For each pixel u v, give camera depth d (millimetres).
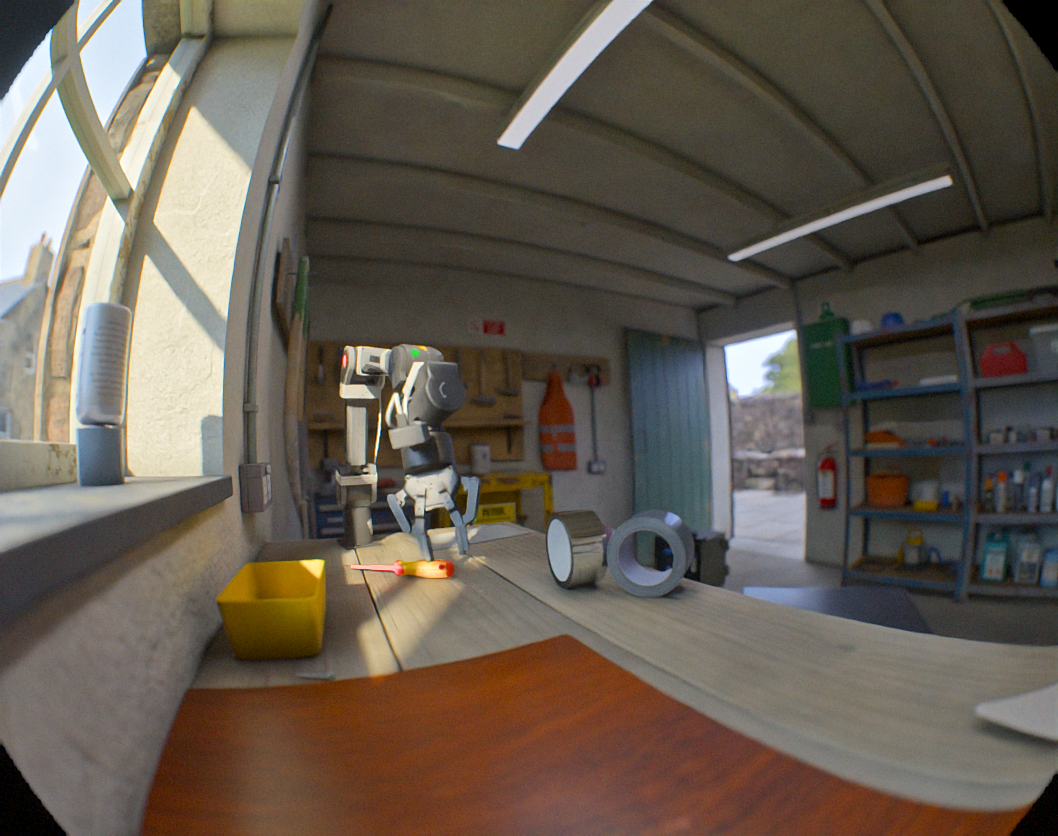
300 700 284
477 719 283
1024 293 1268
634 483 3480
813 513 3067
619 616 487
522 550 846
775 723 241
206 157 519
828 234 2337
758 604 467
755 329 3567
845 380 2446
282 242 1145
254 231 685
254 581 469
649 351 3671
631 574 571
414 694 317
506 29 1005
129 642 181
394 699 306
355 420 875
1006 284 1567
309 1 545
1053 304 1076
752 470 7956
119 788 91
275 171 743
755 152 1617
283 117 727
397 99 1285
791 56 987
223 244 545
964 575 1622
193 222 517
